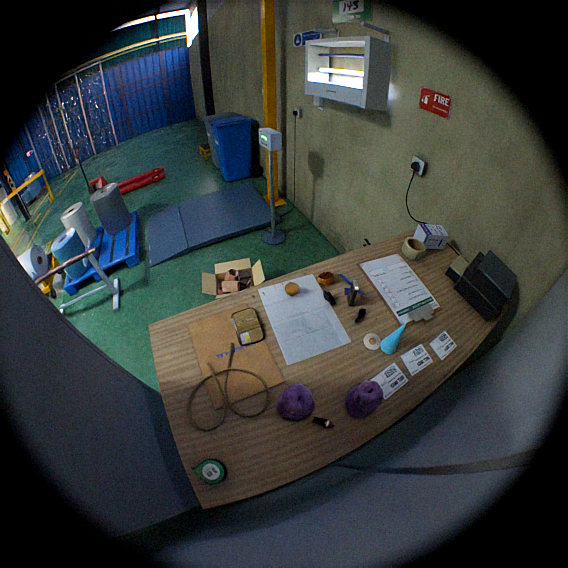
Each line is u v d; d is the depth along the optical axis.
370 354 0.683
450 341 0.688
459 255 0.882
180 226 2.496
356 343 0.709
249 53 2.051
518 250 0.688
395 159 1.217
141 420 0.520
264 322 0.762
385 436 1.018
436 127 0.843
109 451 0.307
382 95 0.946
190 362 0.673
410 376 0.628
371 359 0.673
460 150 0.788
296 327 0.749
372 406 0.504
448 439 0.377
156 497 0.348
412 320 0.748
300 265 2.169
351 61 1.033
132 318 1.817
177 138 5.434
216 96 4.076
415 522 0.157
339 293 0.831
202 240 2.314
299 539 0.264
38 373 0.216
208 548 0.294
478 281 0.706
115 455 0.318
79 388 0.320
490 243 0.840
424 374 0.627
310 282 0.863
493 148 0.609
